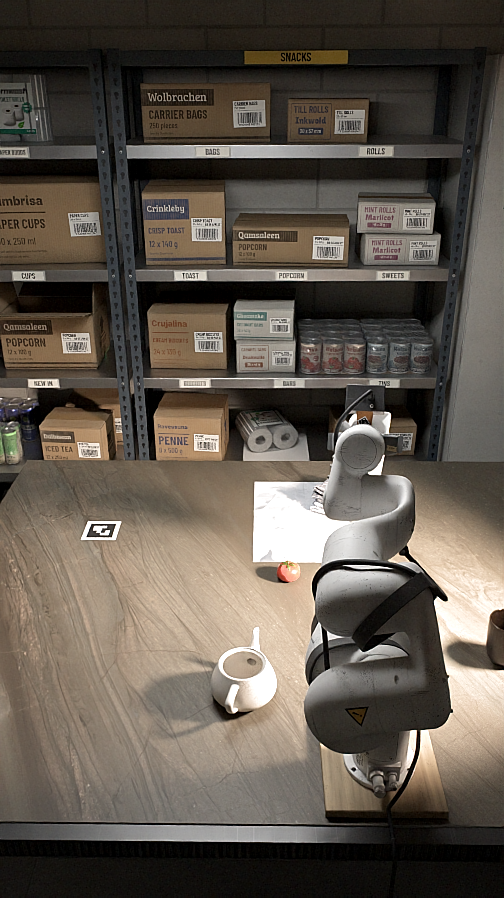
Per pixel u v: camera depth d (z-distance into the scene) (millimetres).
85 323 2598
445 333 2507
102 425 2721
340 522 2040
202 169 2716
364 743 921
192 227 2428
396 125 2642
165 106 2265
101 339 2727
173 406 2813
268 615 1686
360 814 1216
